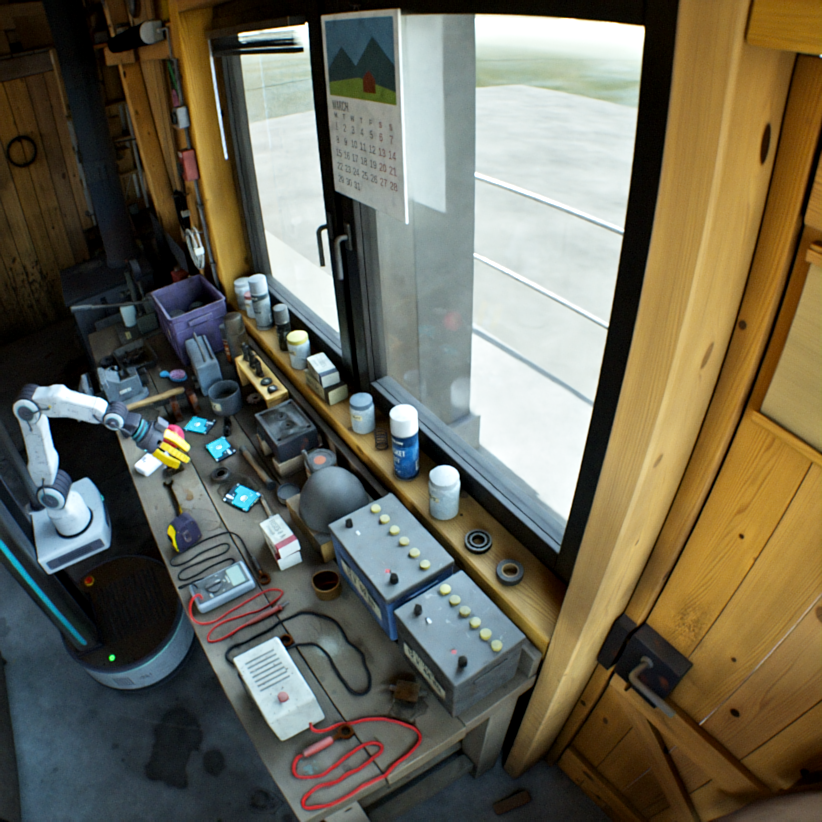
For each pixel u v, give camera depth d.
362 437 1.585
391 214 1.120
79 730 1.757
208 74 1.710
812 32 0.320
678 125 0.453
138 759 1.696
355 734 1.068
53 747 1.687
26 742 1.689
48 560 1.551
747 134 0.440
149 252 3.141
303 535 1.495
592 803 1.568
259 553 1.448
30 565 1.486
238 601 1.331
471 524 1.334
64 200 3.880
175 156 2.808
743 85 0.398
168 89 2.473
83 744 1.714
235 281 2.138
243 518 1.543
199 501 1.594
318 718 1.071
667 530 0.860
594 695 1.257
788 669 0.734
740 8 0.350
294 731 1.046
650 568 0.927
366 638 1.252
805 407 0.580
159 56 1.897
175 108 1.747
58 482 1.533
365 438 1.582
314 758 1.022
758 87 0.413
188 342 2.046
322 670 1.188
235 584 1.330
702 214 0.476
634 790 1.304
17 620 2.127
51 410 1.358
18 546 1.435
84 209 4.028
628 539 0.792
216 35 1.454
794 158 0.472
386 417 1.648
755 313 0.593
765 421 0.630
